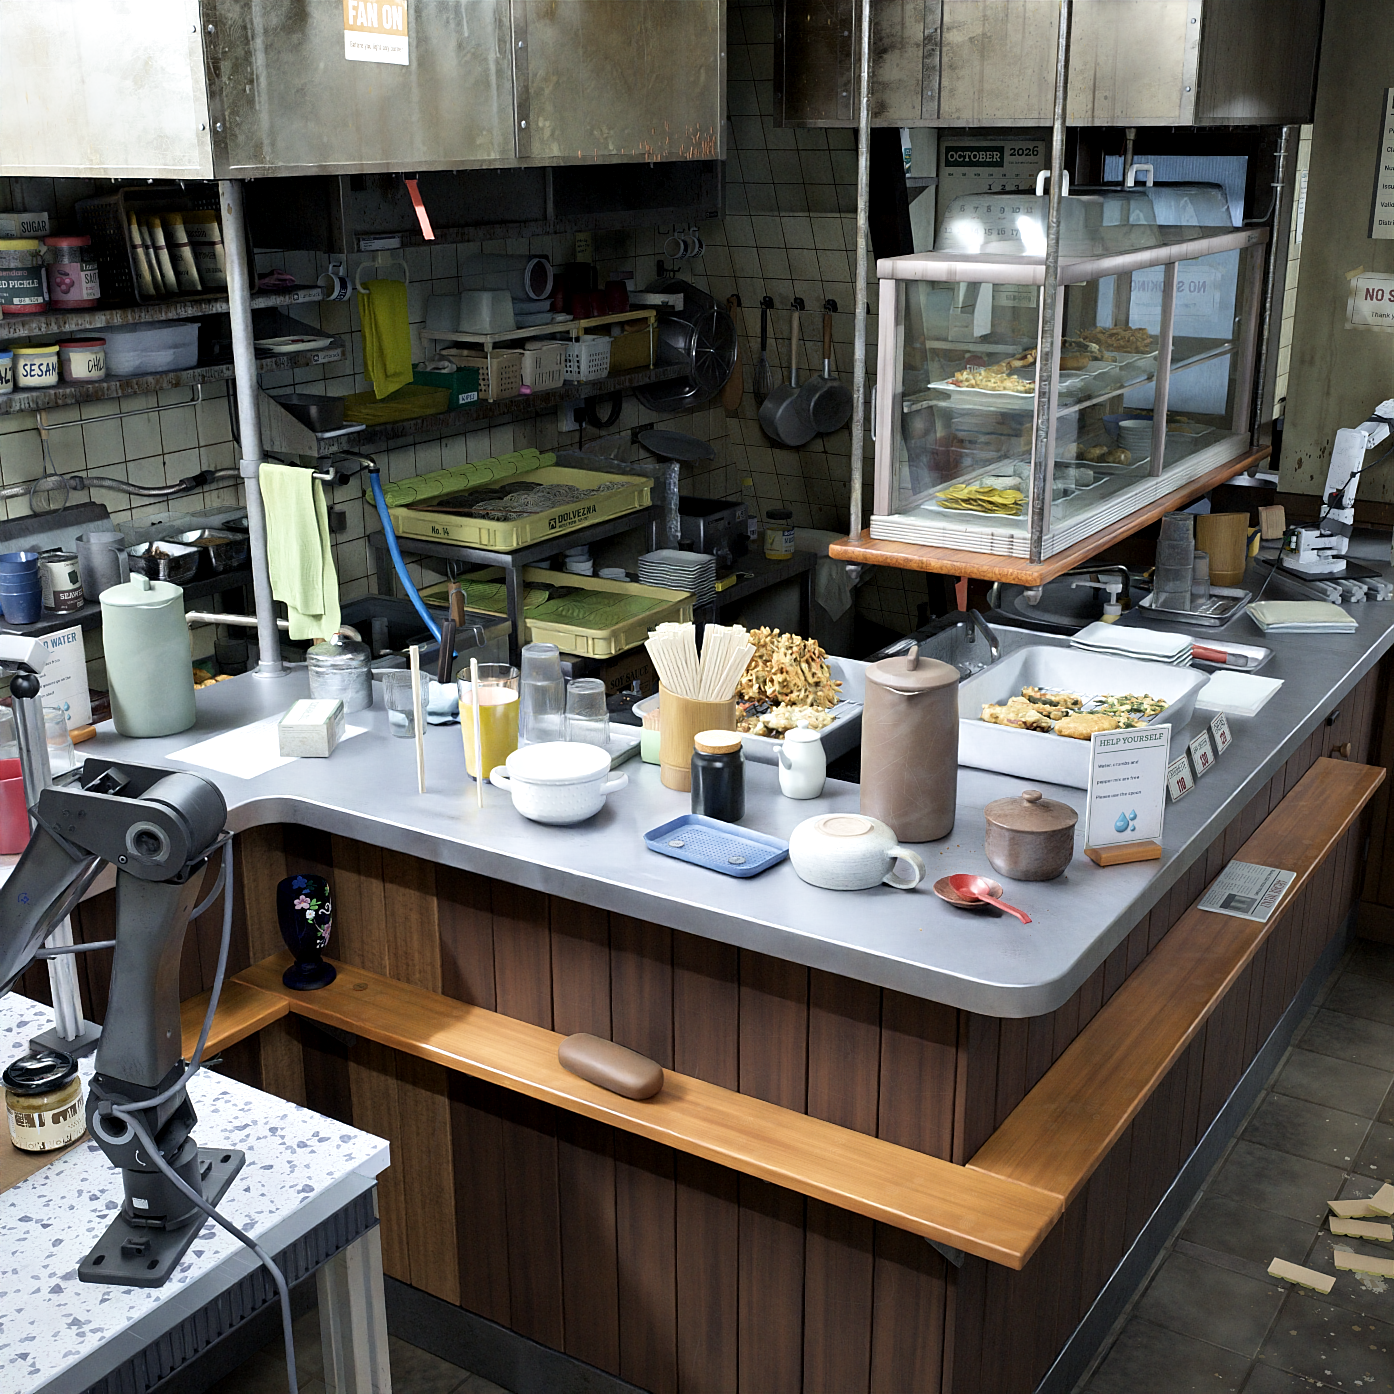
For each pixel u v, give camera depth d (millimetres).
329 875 2536
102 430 3607
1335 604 3210
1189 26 2980
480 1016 2408
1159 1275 2875
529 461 4645
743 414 5607
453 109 2437
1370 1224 2988
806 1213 2214
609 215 4371
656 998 2251
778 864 2104
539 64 2577
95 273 3207
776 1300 2278
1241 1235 2976
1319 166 3667
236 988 2491
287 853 2574
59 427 3183
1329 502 3313
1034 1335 2416
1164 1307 2797
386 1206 2667
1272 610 3067
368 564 4349
